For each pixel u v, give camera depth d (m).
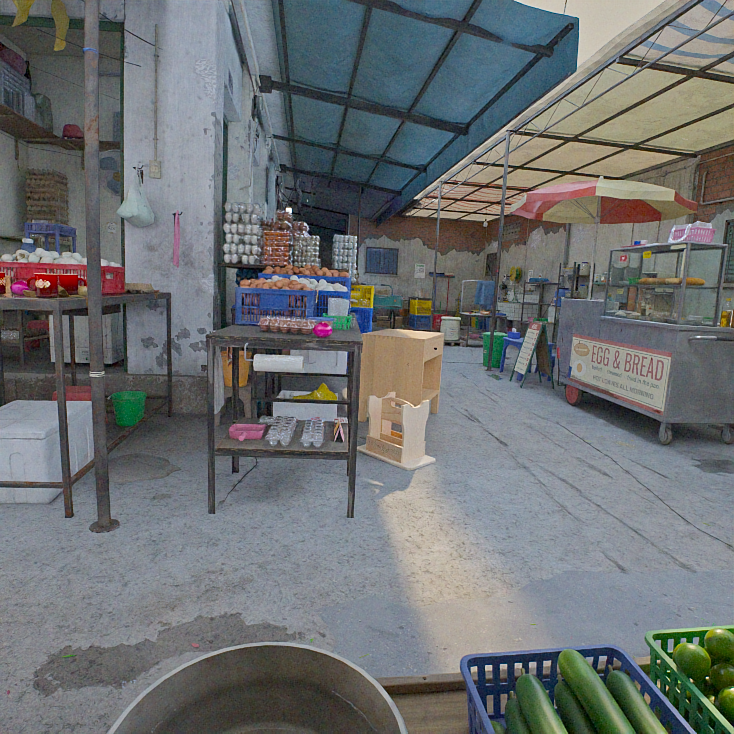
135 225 3.256
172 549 1.813
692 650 0.636
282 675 0.648
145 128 3.298
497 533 2.065
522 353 5.521
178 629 1.392
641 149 6.139
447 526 2.109
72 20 3.157
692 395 3.305
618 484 2.666
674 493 2.566
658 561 1.880
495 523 2.155
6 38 4.574
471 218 13.337
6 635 1.309
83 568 1.654
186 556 1.773
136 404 3.263
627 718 0.552
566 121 5.443
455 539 2.001
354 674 0.616
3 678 1.163
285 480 2.519
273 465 2.716
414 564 1.803
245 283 2.500
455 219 13.721
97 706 1.110
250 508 2.185
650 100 4.737
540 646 1.393
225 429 3.322
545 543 1.996
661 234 6.921
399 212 13.390
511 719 0.573
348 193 10.325
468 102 4.945
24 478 2.065
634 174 7.484
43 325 4.297
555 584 1.707
